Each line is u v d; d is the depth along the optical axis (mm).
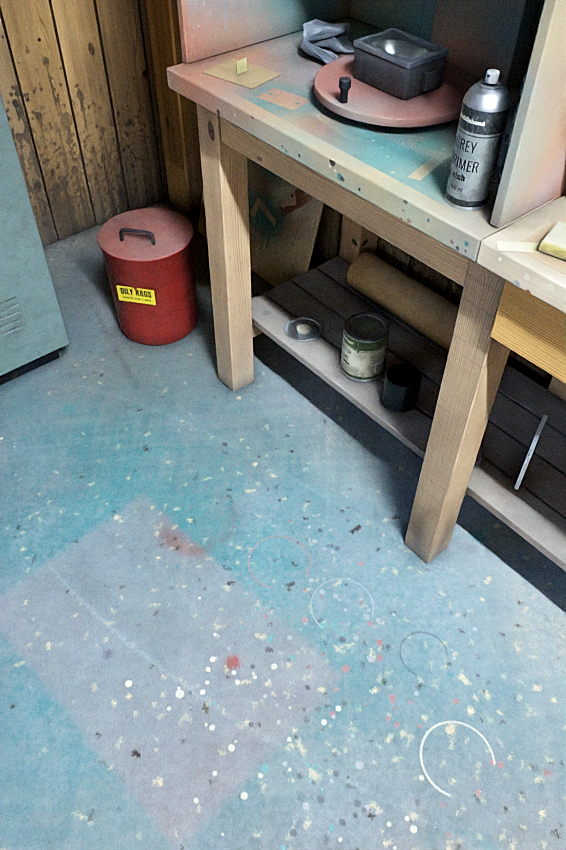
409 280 1853
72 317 2252
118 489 1790
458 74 1334
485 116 968
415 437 1617
